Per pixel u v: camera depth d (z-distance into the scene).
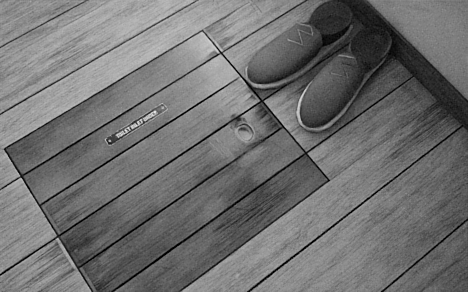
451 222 0.983
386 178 1.014
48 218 0.965
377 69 1.110
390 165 1.025
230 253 0.951
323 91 1.020
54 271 0.927
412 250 0.960
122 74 1.087
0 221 0.959
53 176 0.996
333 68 1.028
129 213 0.972
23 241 0.946
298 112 1.045
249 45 1.124
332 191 1.000
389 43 1.065
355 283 0.934
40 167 1.003
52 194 0.982
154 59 1.108
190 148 1.028
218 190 0.995
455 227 0.979
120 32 1.128
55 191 0.985
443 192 1.006
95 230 0.958
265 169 1.014
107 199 0.982
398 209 0.990
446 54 0.992
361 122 1.060
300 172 1.014
